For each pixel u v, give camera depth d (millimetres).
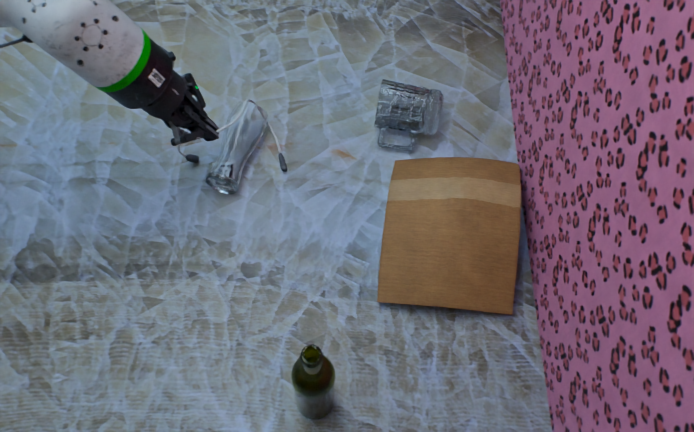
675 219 723
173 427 1117
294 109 1363
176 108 1111
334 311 1194
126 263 1230
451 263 1173
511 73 1369
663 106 751
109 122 1350
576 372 1005
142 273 1223
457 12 1460
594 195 936
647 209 784
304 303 1200
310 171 1306
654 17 777
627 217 835
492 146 1328
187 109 1143
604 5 915
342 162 1314
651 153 776
